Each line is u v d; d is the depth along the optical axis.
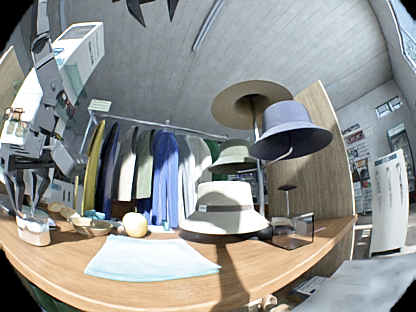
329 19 1.256
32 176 0.102
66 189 1.305
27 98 0.124
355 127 2.910
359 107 2.927
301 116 0.356
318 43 1.828
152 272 0.151
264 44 2.131
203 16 1.654
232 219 0.322
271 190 0.841
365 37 1.163
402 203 0.455
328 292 0.072
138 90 3.212
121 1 1.071
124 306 0.063
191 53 2.375
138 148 1.009
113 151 0.720
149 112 4.182
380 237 0.578
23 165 0.064
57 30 0.828
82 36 0.242
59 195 1.166
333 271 0.340
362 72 2.032
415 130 1.036
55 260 0.066
